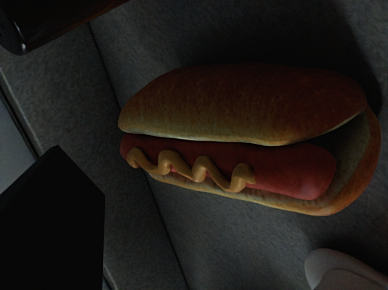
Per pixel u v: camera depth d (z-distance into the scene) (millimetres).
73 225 87
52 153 88
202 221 481
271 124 224
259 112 232
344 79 234
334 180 231
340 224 327
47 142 422
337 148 241
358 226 315
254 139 234
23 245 78
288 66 248
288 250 397
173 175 322
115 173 483
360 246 326
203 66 297
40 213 82
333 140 248
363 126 239
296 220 362
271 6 255
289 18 252
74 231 86
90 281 86
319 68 241
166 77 309
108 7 187
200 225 490
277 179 228
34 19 171
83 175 92
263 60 284
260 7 261
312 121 219
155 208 538
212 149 266
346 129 245
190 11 303
